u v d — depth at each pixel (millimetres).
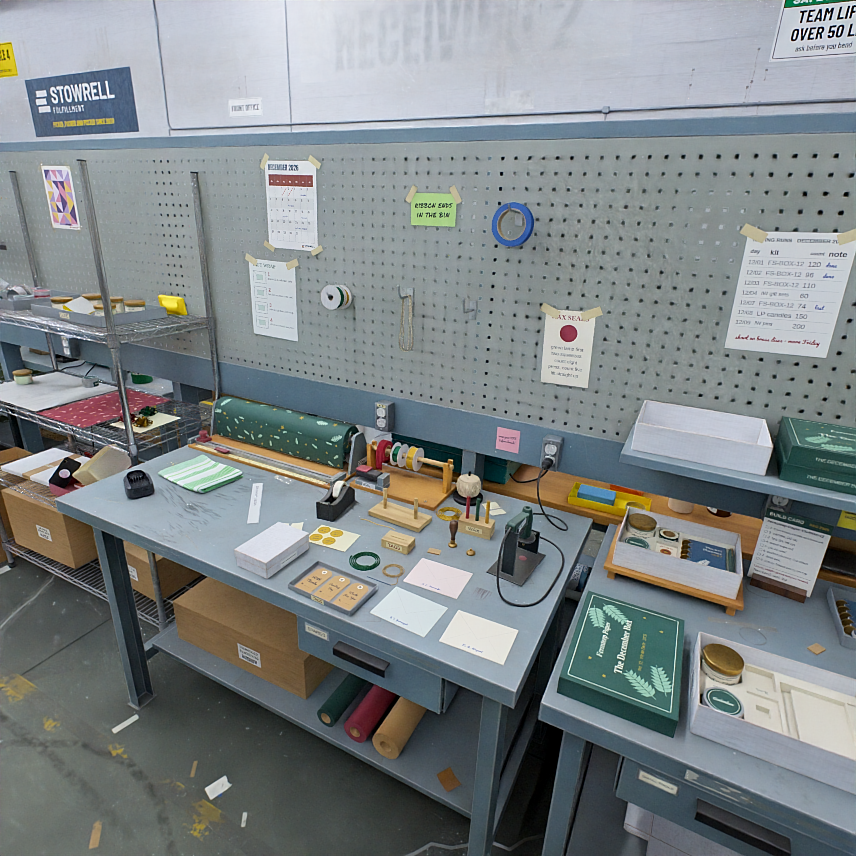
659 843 1402
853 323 1237
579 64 4365
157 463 1925
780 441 1284
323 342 1951
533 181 1457
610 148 1350
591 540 3203
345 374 1950
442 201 1587
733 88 3969
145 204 2145
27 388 2479
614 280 1441
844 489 1132
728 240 1297
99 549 1778
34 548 2638
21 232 2575
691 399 1445
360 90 5265
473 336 1676
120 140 2099
